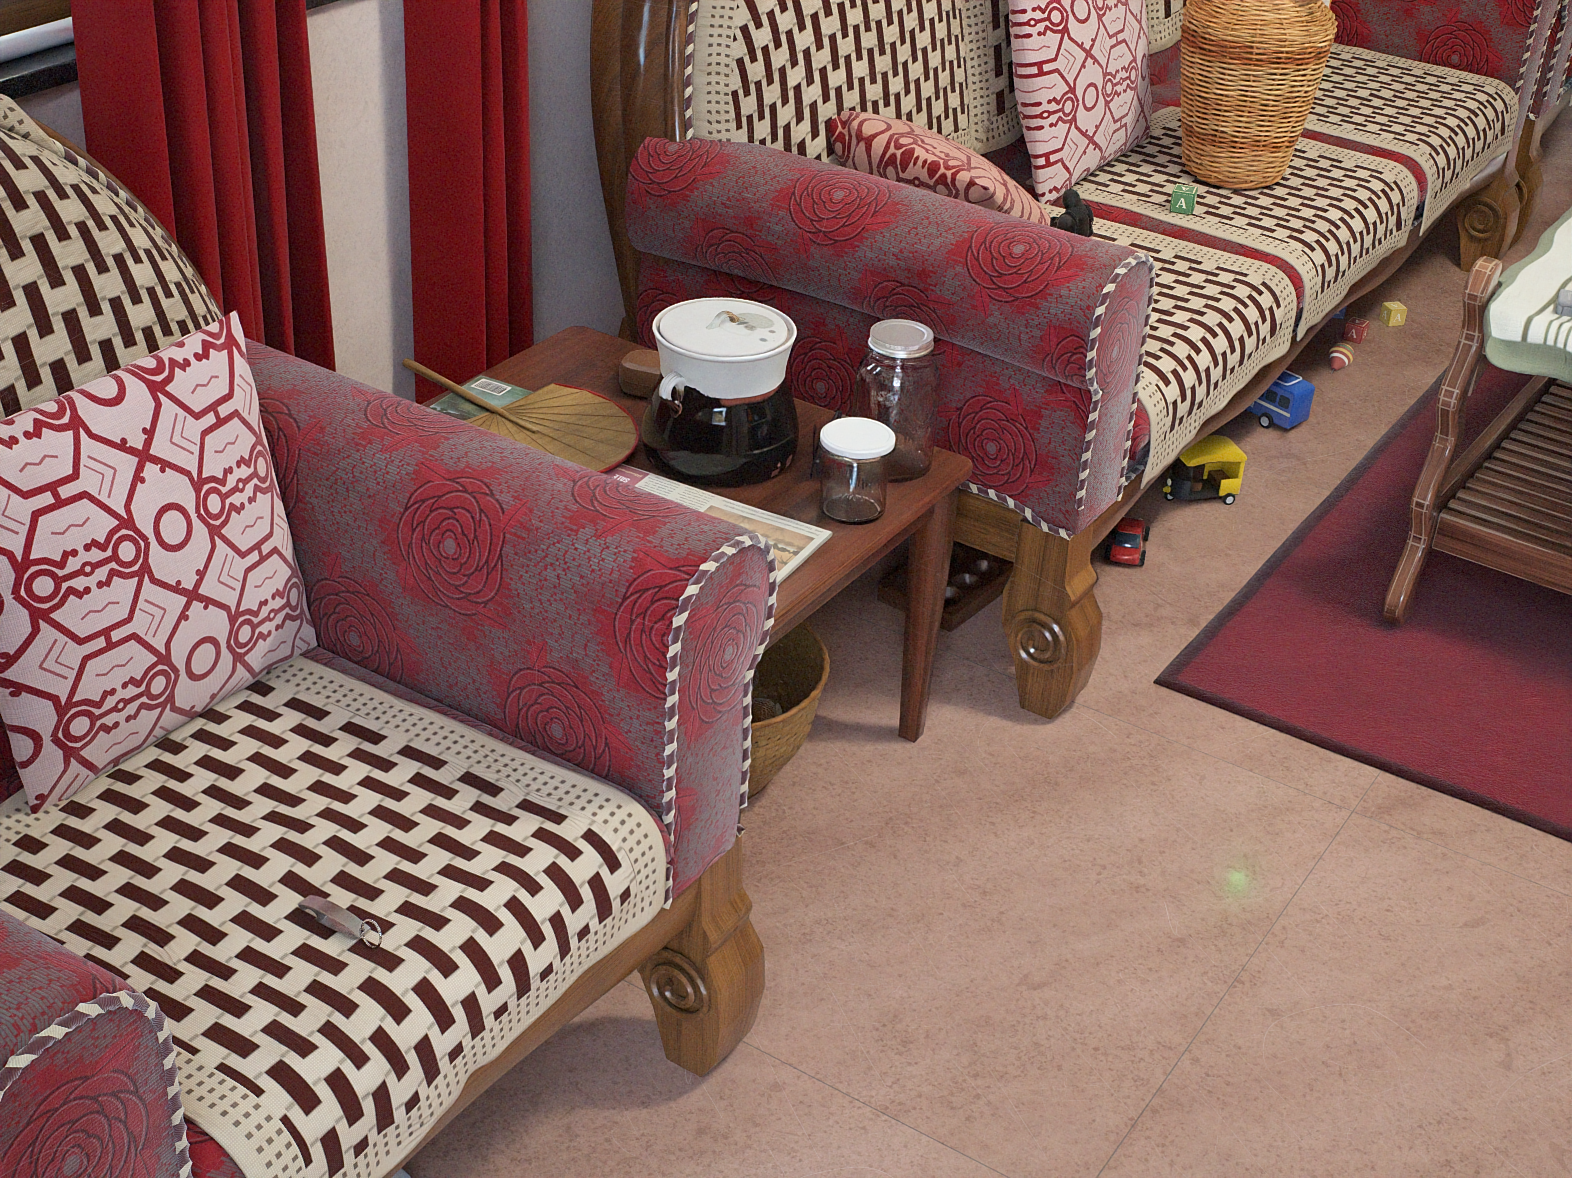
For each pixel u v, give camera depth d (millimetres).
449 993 1702
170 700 1897
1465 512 2956
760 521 2348
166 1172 1460
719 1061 2164
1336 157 3473
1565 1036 2306
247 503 1929
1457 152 3627
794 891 2446
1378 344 3856
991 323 2521
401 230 2825
